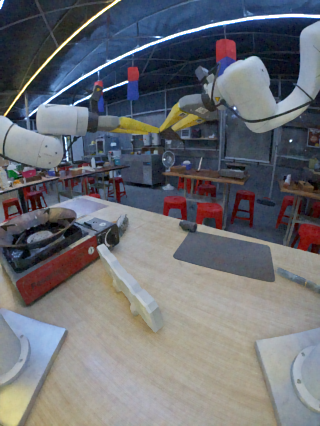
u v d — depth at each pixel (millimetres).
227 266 500
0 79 2219
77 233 491
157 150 4458
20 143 303
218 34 2137
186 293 415
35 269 354
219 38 2244
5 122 293
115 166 3024
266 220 2603
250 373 221
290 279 416
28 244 354
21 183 1945
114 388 212
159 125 4479
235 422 154
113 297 403
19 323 286
